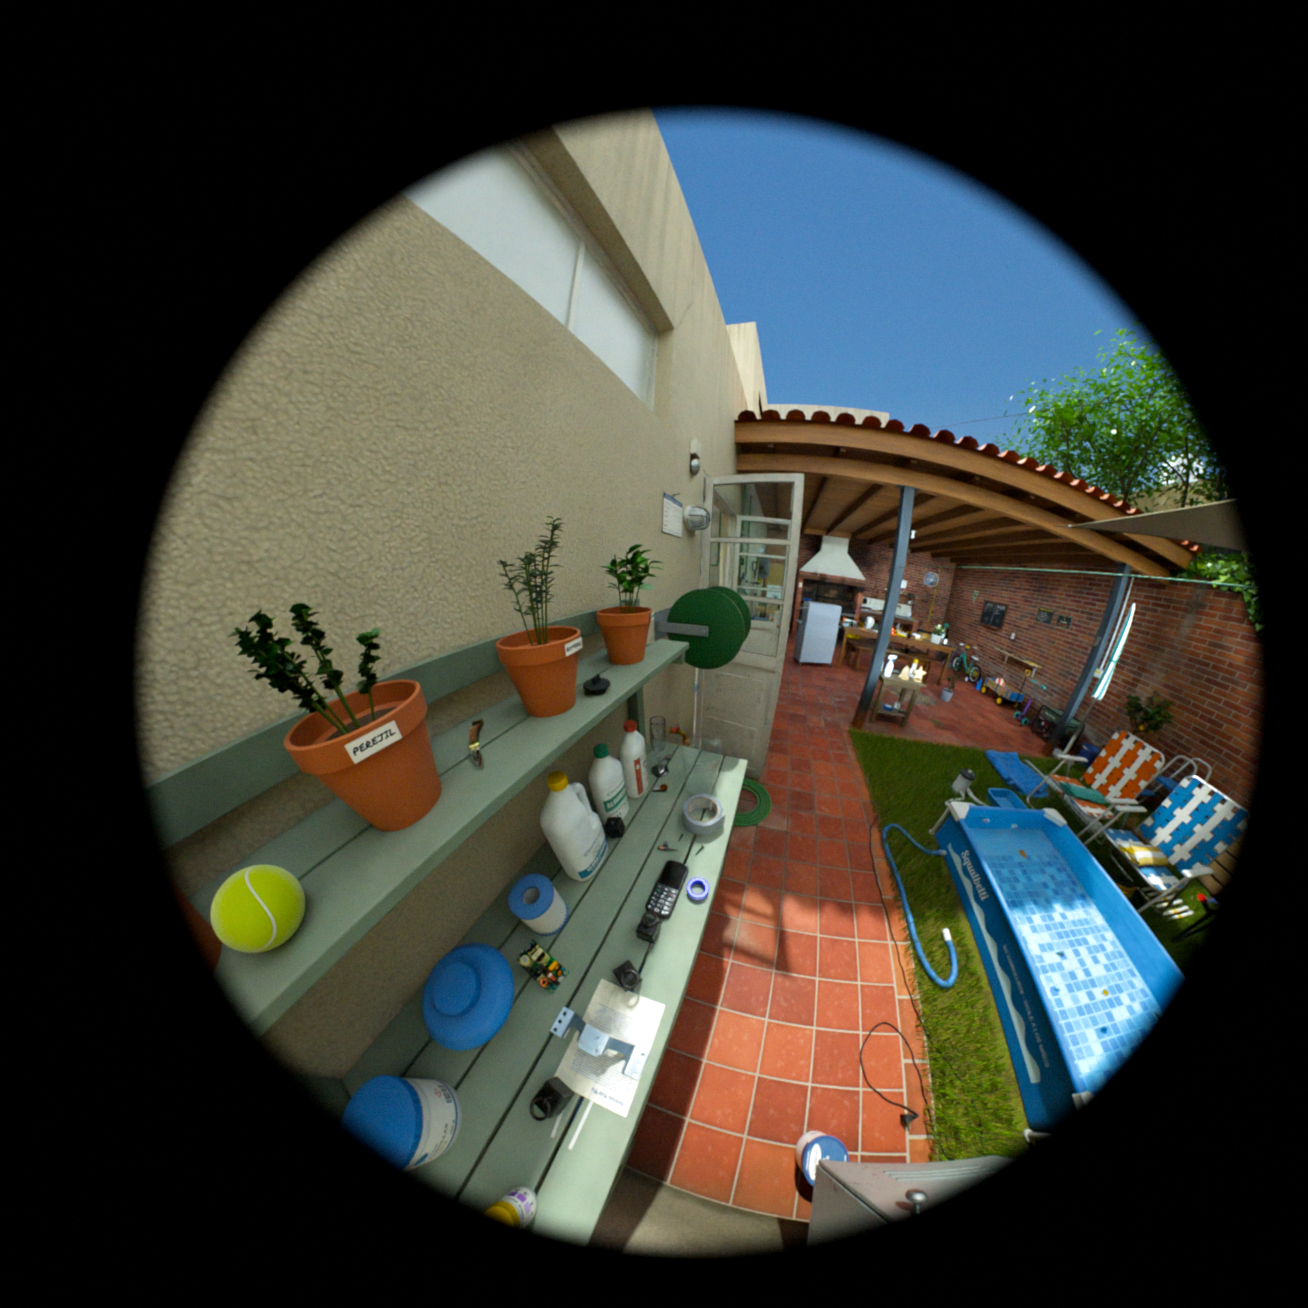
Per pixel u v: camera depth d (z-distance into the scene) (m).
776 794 1.779
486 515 0.335
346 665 0.185
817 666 4.396
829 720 2.743
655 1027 0.250
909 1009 0.522
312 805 0.139
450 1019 0.143
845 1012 0.579
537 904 0.349
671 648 0.759
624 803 0.660
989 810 1.118
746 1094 0.368
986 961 0.557
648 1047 0.220
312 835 0.114
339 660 0.176
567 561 0.550
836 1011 0.590
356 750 0.118
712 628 1.019
